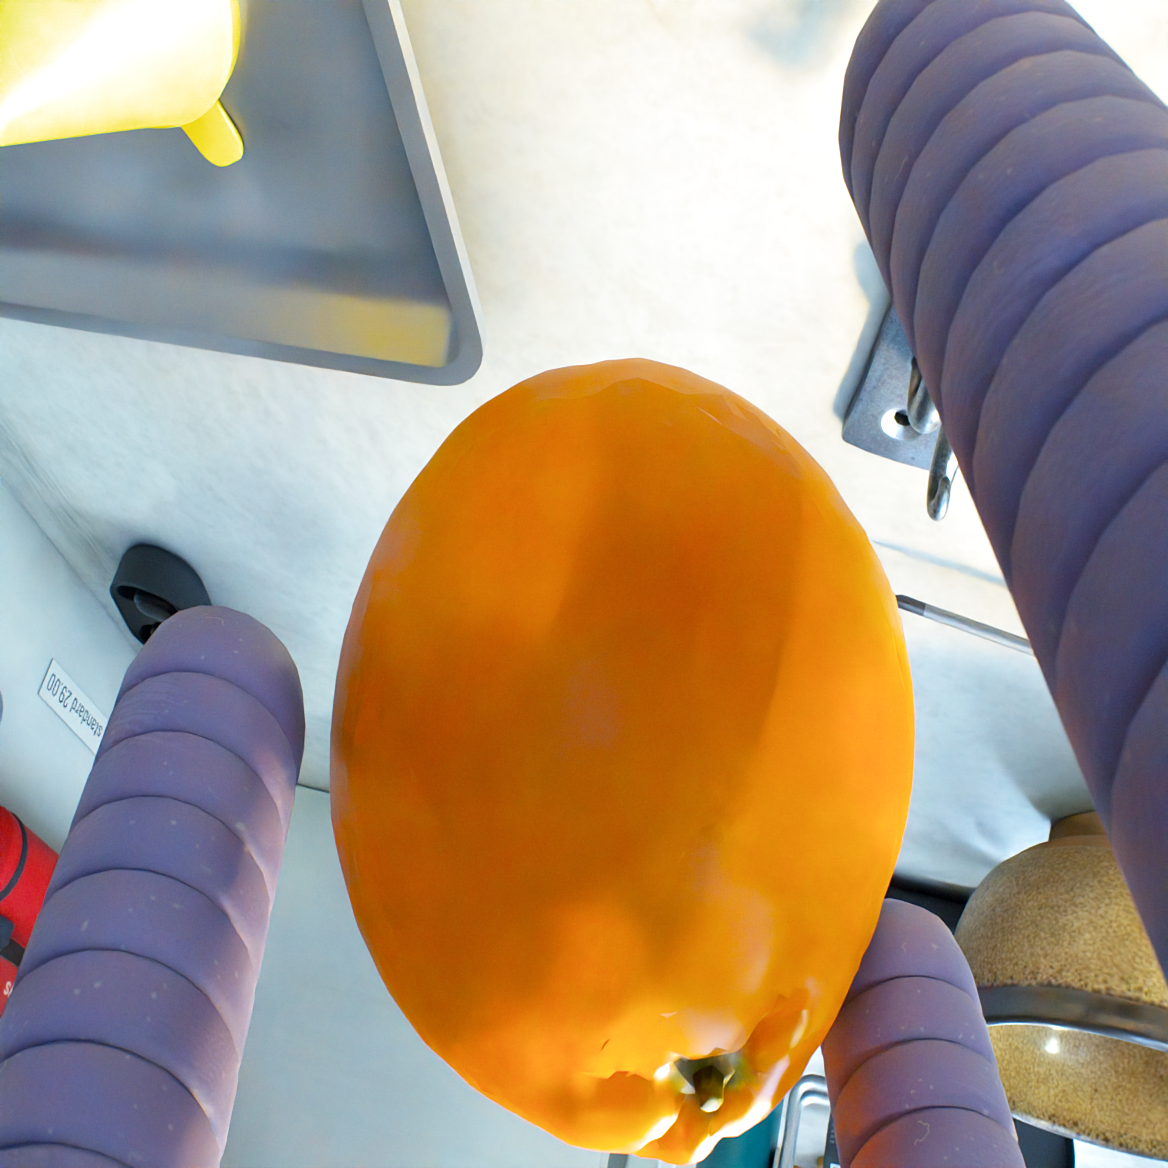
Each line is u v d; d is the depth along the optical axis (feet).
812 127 0.880
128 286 1.203
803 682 0.314
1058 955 1.323
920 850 1.714
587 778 0.297
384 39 0.839
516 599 0.305
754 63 0.856
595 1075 0.331
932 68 0.238
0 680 1.782
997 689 1.351
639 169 0.958
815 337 1.035
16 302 1.230
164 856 0.293
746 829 0.306
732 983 0.312
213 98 0.995
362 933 0.370
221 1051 0.279
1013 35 0.228
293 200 1.085
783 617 0.314
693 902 0.304
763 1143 1.880
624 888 0.299
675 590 0.305
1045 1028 1.613
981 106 0.217
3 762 1.806
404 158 1.006
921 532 1.187
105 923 0.277
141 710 0.327
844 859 0.328
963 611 1.262
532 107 0.944
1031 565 0.166
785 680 0.311
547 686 0.299
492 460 0.327
